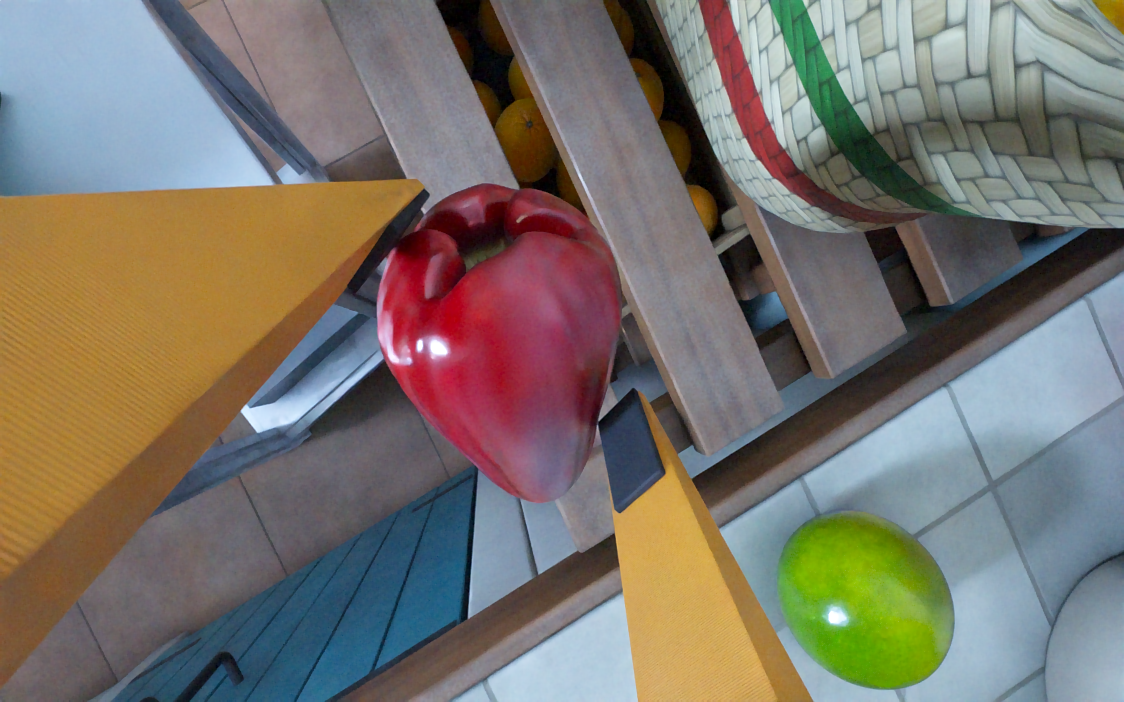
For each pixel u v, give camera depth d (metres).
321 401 0.975
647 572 0.096
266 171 0.330
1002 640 0.287
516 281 0.098
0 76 0.315
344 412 1.113
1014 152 0.130
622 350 0.696
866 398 0.293
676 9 0.268
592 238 0.111
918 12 0.130
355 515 1.114
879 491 0.281
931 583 0.213
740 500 0.273
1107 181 0.116
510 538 0.543
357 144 1.118
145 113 0.323
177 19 0.545
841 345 0.300
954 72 0.128
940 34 0.127
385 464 1.120
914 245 0.313
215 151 0.326
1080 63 0.105
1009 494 0.287
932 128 0.150
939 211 0.190
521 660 0.264
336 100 1.114
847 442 0.279
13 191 0.316
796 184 0.230
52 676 1.061
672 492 0.103
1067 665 0.273
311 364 0.924
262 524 1.099
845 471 0.279
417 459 1.126
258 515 1.099
